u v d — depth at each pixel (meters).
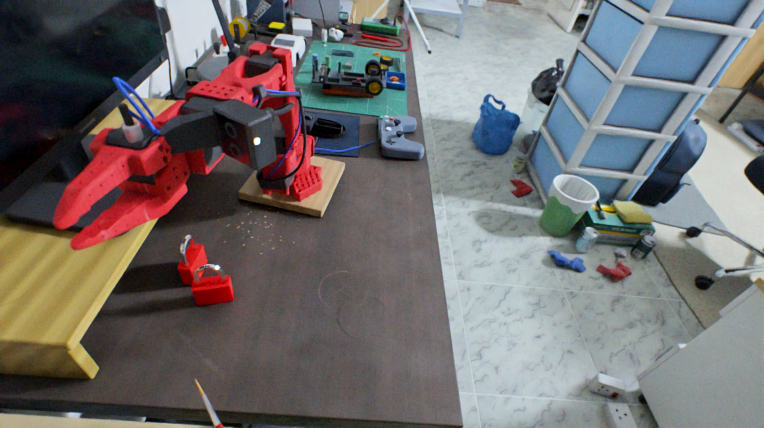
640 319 1.505
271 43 1.191
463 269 1.587
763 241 1.959
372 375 0.461
